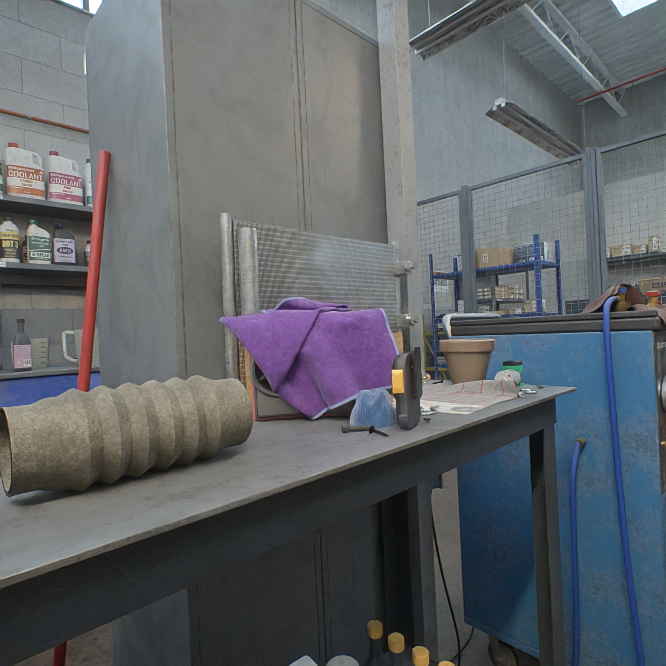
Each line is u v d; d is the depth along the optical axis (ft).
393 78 3.894
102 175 3.316
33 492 1.306
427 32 10.088
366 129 3.913
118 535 0.987
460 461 2.086
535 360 3.804
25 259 8.026
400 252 3.900
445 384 3.180
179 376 2.679
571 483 3.379
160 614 2.979
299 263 3.005
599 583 3.503
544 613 2.961
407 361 1.868
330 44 3.647
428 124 17.477
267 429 2.026
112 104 3.323
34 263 7.698
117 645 3.647
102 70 3.458
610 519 3.434
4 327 8.066
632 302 3.627
